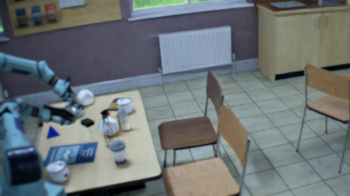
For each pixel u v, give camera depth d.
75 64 4.322
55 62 4.236
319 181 2.865
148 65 4.608
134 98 2.655
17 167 1.072
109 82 4.536
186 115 3.957
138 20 4.334
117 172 1.866
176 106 4.157
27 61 1.705
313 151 3.243
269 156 3.214
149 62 4.595
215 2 4.662
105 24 4.235
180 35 4.472
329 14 4.456
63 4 3.927
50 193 1.273
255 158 3.198
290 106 4.034
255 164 3.120
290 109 3.972
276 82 4.629
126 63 4.512
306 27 4.439
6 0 3.767
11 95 4.224
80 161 1.957
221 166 2.370
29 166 1.095
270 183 2.882
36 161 1.111
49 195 1.262
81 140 2.161
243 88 4.509
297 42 4.490
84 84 4.459
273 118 3.814
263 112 3.940
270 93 4.351
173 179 2.268
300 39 4.485
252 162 3.148
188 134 2.742
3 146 1.163
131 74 4.590
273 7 4.425
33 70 1.734
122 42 4.388
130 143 2.114
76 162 1.950
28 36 4.010
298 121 3.733
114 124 2.163
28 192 1.135
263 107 4.042
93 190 1.761
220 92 2.509
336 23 4.540
